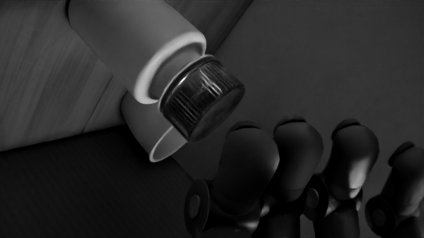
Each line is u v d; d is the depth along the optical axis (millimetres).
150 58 173
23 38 192
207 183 99
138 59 175
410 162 96
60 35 216
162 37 174
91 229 252
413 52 329
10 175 239
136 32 177
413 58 329
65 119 291
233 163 90
